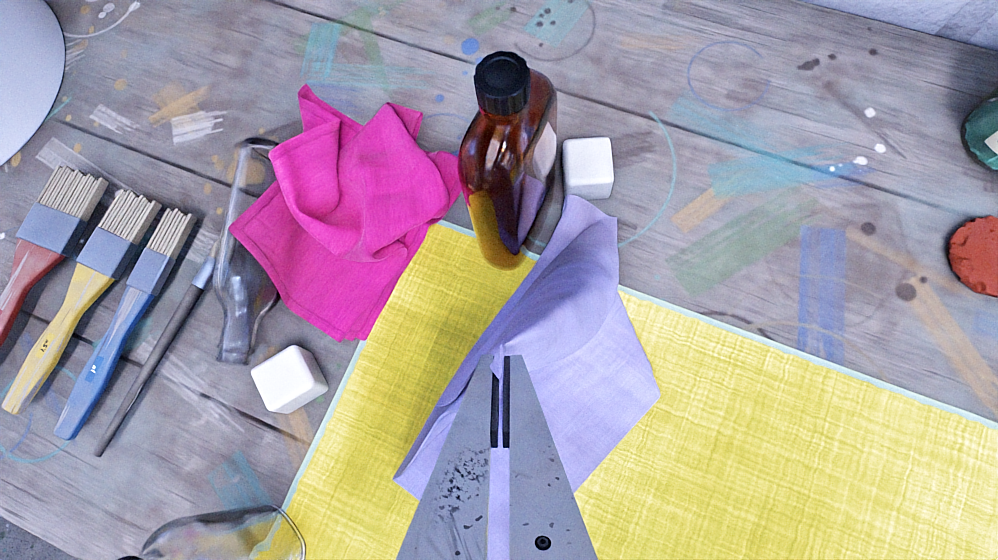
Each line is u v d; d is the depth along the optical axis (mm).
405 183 533
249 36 629
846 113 542
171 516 508
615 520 471
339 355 530
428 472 490
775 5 578
